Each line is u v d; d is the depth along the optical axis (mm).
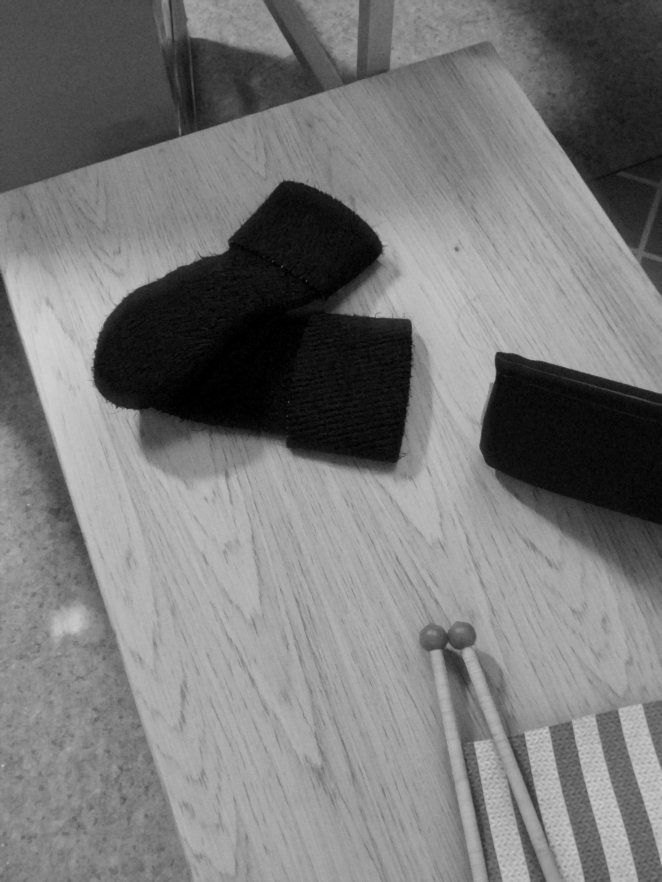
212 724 638
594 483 664
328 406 715
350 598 675
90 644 1092
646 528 698
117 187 837
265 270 751
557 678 651
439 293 789
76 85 998
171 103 1040
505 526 699
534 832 584
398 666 655
